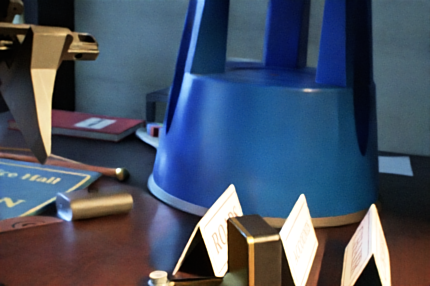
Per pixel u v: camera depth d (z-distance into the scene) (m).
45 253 0.884
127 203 1.044
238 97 1.026
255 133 1.024
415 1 3.912
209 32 1.080
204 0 1.059
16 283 0.793
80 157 1.374
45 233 0.953
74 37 0.456
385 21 3.980
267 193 1.033
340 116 1.047
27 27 0.421
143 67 4.446
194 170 1.071
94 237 0.950
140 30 4.384
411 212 1.172
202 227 0.821
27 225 0.965
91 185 1.191
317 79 1.089
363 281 0.869
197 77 1.068
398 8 3.944
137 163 1.361
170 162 1.117
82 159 1.360
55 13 3.300
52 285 0.794
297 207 0.911
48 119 0.399
